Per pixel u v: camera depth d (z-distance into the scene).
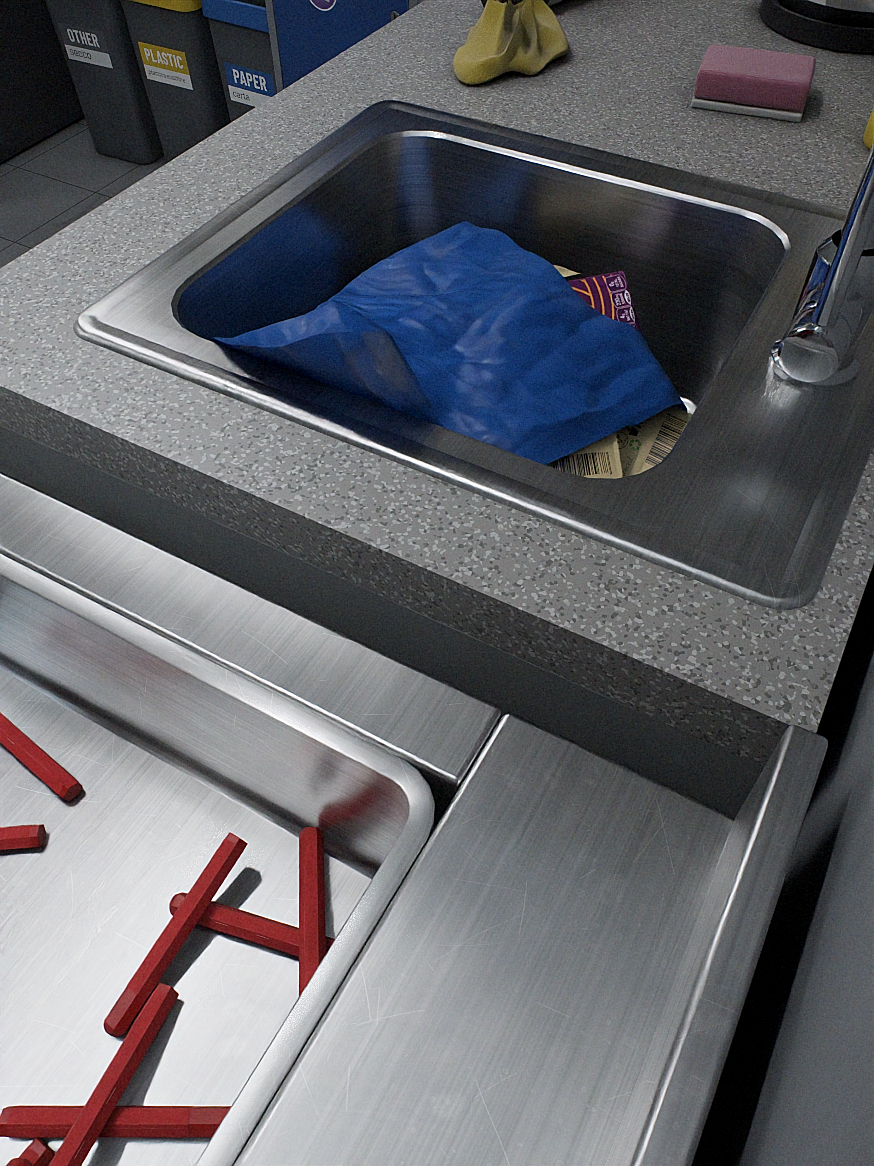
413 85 0.831
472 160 0.765
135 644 0.480
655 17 0.937
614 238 0.746
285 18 1.928
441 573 0.457
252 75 2.195
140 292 0.613
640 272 0.754
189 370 0.556
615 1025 0.360
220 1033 0.470
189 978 0.487
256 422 0.531
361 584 0.502
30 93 2.616
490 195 0.777
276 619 0.489
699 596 0.448
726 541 0.468
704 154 0.744
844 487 0.491
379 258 0.824
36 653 0.573
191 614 0.491
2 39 2.480
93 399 0.545
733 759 0.440
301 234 0.714
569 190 0.739
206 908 0.499
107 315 0.596
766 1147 0.263
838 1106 0.215
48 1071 0.459
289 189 0.703
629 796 0.423
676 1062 0.275
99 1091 0.432
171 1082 0.455
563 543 0.470
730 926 0.301
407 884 0.396
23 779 0.562
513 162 0.748
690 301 0.748
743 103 0.784
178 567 0.513
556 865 0.401
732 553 0.462
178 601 0.497
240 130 0.773
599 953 0.377
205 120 2.377
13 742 0.564
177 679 0.482
